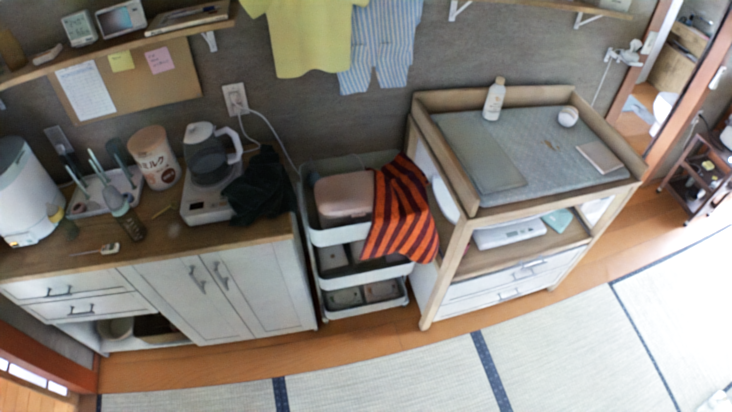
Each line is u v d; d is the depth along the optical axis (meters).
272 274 1.100
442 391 1.396
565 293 1.714
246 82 1.040
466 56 1.160
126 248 0.886
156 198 1.018
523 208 0.976
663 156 2.048
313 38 0.910
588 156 1.111
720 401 1.125
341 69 0.976
